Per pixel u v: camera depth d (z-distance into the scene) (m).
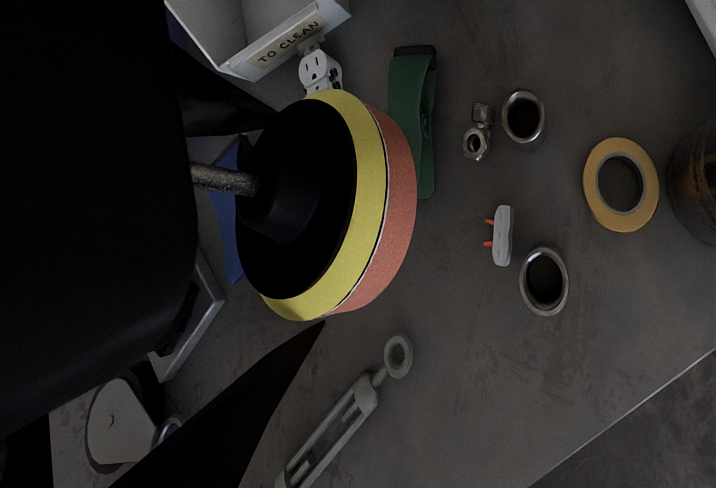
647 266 0.320
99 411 0.367
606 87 0.364
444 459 0.317
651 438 0.951
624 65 0.366
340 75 0.429
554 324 0.324
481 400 0.322
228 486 0.100
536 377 0.317
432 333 0.343
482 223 0.358
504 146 0.371
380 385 0.342
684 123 0.341
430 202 0.374
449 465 0.315
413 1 0.436
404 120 0.351
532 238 0.345
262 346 0.374
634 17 0.375
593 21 0.383
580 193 0.346
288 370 0.130
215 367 0.380
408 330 0.349
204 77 0.139
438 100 0.399
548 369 0.317
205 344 0.388
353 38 0.441
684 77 0.351
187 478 0.084
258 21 0.474
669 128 0.343
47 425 0.084
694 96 0.345
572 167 0.353
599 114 0.359
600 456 0.964
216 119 0.150
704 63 0.350
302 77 0.406
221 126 0.156
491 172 0.368
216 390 0.374
